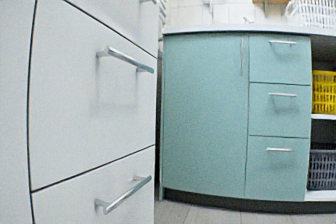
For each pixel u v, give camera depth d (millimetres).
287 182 977
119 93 418
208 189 1134
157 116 1573
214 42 1120
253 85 1047
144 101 543
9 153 179
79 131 302
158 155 1618
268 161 1018
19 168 192
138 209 519
